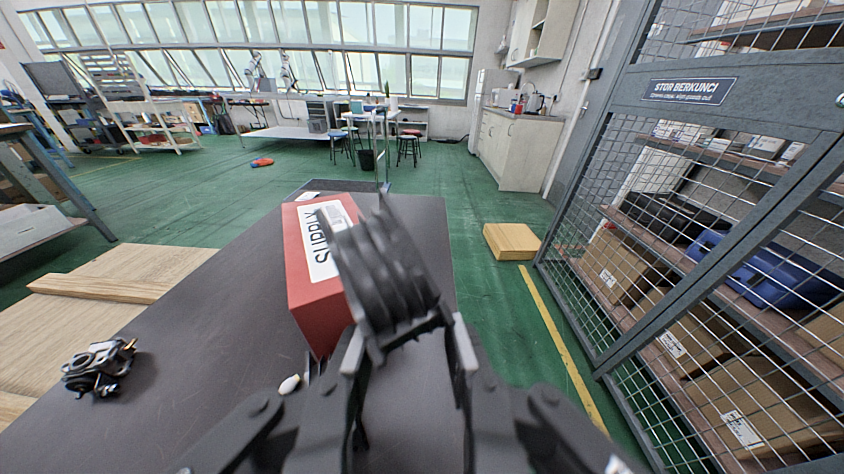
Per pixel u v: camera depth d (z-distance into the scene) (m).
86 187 2.352
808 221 0.736
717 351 0.744
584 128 2.030
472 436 0.054
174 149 3.835
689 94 0.631
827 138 0.375
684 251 0.889
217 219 1.912
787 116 0.431
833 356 0.484
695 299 0.599
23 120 4.583
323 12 5.133
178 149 3.516
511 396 0.071
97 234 1.632
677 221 0.885
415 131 3.776
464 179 3.126
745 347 0.742
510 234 1.757
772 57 0.451
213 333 0.289
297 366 0.262
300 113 5.292
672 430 0.796
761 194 0.872
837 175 0.372
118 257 0.712
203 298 0.335
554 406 0.062
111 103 3.074
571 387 0.925
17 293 1.118
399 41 5.452
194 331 0.289
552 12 2.172
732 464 0.623
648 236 0.979
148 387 0.229
